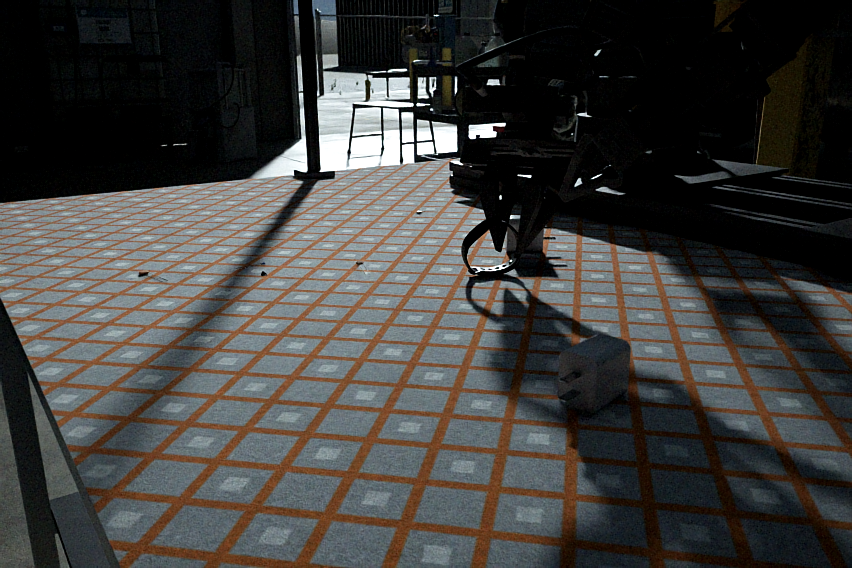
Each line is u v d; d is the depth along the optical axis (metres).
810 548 0.365
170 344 0.624
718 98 5.423
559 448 0.456
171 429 0.483
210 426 0.487
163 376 0.563
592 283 0.778
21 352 0.645
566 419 0.492
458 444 0.462
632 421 0.489
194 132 7.181
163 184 6.014
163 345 0.622
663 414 0.498
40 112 7.362
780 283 0.774
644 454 0.449
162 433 0.478
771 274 0.804
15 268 0.849
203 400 0.523
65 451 0.478
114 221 1.082
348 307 0.711
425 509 0.397
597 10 0.637
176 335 0.644
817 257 0.821
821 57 1.721
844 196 1.067
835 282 0.775
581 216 1.093
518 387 0.539
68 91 6.664
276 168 6.811
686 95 0.628
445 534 0.376
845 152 7.188
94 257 0.892
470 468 0.435
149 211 1.149
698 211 0.936
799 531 0.378
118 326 0.666
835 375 0.556
